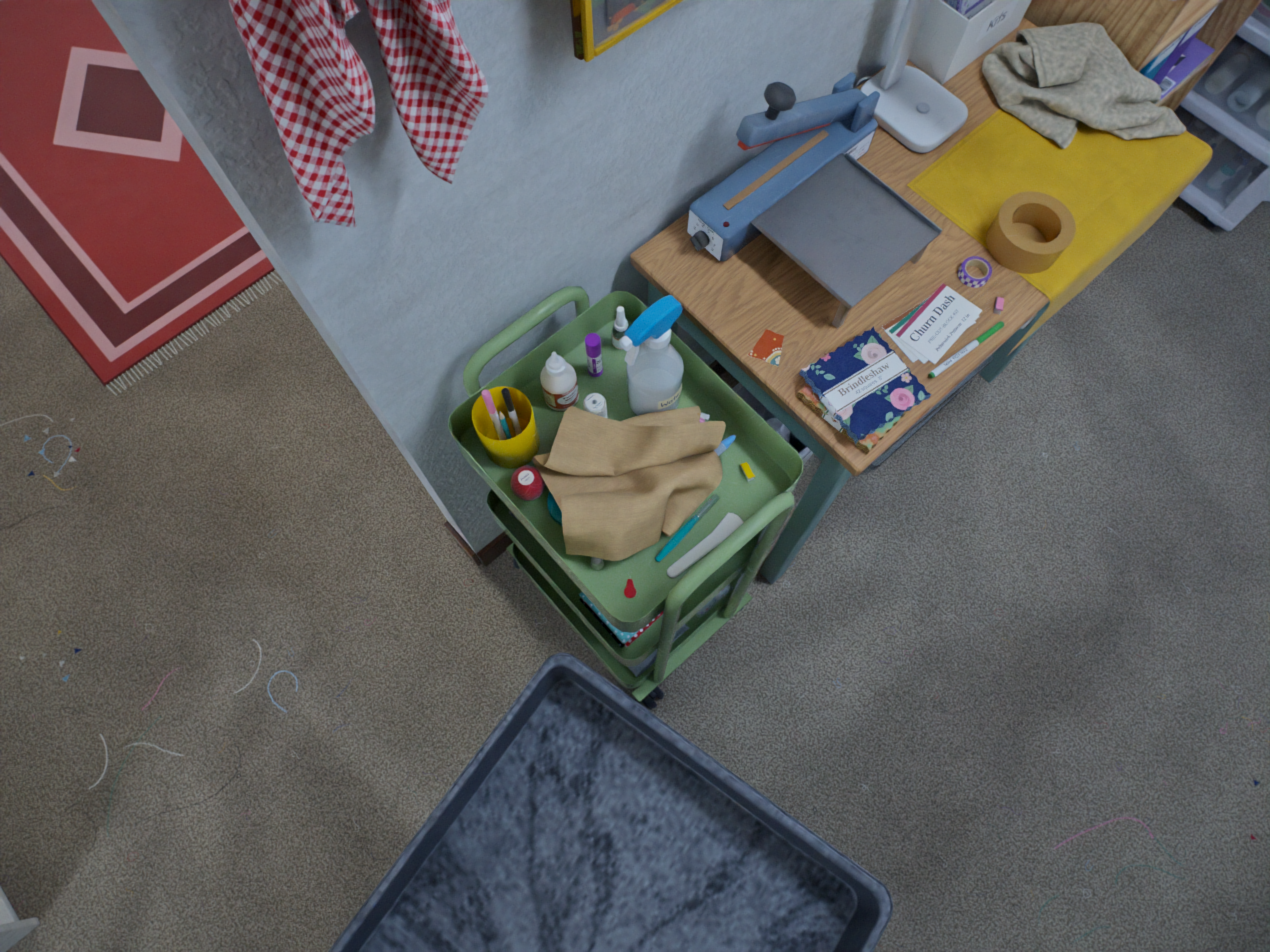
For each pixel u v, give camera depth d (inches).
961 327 46.83
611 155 41.15
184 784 65.72
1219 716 68.46
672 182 47.27
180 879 63.28
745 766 66.66
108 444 76.14
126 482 74.82
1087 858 64.49
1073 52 51.21
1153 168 51.15
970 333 46.83
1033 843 64.83
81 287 81.93
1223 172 81.77
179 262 83.11
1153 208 50.30
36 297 81.46
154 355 79.51
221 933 62.01
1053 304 49.15
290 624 70.37
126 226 84.60
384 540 73.12
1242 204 80.83
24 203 85.50
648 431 43.60
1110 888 63.74
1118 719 68.28
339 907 62.71
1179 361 80.47
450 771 66.28
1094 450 76.98
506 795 37.37
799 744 67.31
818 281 44.89
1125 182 50.75
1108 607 71.65
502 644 69.96
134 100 90.58
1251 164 85.51
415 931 35.38
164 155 87.92
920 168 51.01
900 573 72.55
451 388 46.84
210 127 25.35
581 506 41.60
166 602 70.94
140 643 69.66
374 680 68.78
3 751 66.46
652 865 36.40
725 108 45.42
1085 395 79.03
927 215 49.74
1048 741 67.60
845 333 46.74
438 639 70.05
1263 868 64.36
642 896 35.96
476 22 29.45
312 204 26.23
